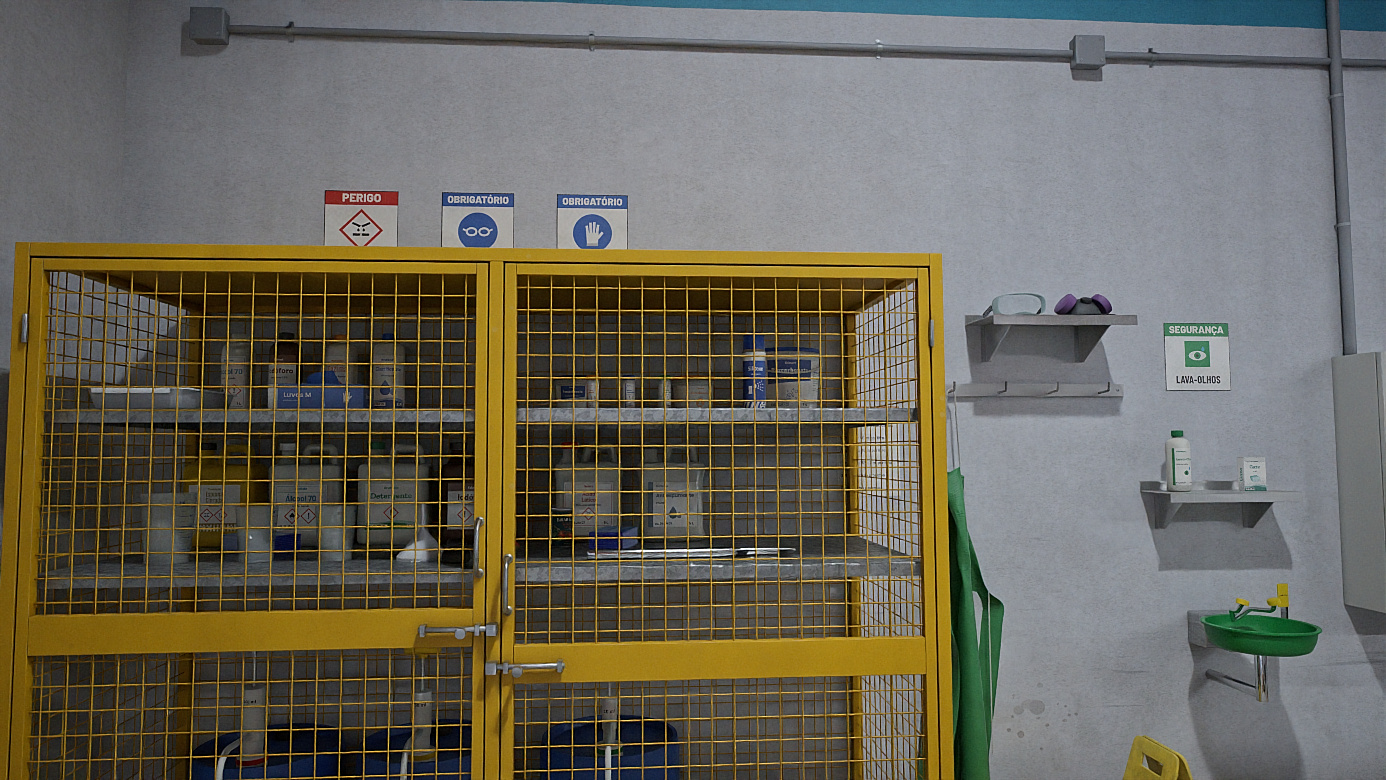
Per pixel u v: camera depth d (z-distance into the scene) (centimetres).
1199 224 289.1
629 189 275.7
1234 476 284.5
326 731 249.1
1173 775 241.0
